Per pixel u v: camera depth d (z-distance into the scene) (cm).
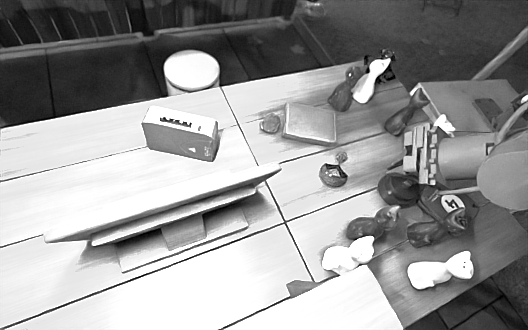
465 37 279.6
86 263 41.9
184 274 43.4
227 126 58.6
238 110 61.1
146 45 200.6
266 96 64.5
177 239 42.8
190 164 52.9
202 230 44.1
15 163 47.5
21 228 42.8
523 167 25.5
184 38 210.6
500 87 86.2
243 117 60.4
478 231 56.1
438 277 44.7
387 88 73.0
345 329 27.2
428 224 49.1
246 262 45.8
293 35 233.9
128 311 39.9
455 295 48.9
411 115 61.3
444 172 36.3
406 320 45.5
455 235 54.4
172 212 34.6
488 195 28.1
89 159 50.1
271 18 240.6
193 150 50.9
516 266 161.8
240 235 47.8
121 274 42.0
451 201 56.6
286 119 59.9
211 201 36.2
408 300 47.1
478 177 28.2
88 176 48.5
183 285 42.7
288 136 58.8
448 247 53.2
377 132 64.7
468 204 57.0
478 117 77.6
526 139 28.1
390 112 68.7
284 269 46.3
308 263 47.4
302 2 254.0
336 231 51.1
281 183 54.1
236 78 198.7
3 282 39.1
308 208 52.4
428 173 35.4
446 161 35.6
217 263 45.0
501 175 26.8
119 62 188.5
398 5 287.5
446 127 54.3
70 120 53.3
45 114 160.3
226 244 47.1
